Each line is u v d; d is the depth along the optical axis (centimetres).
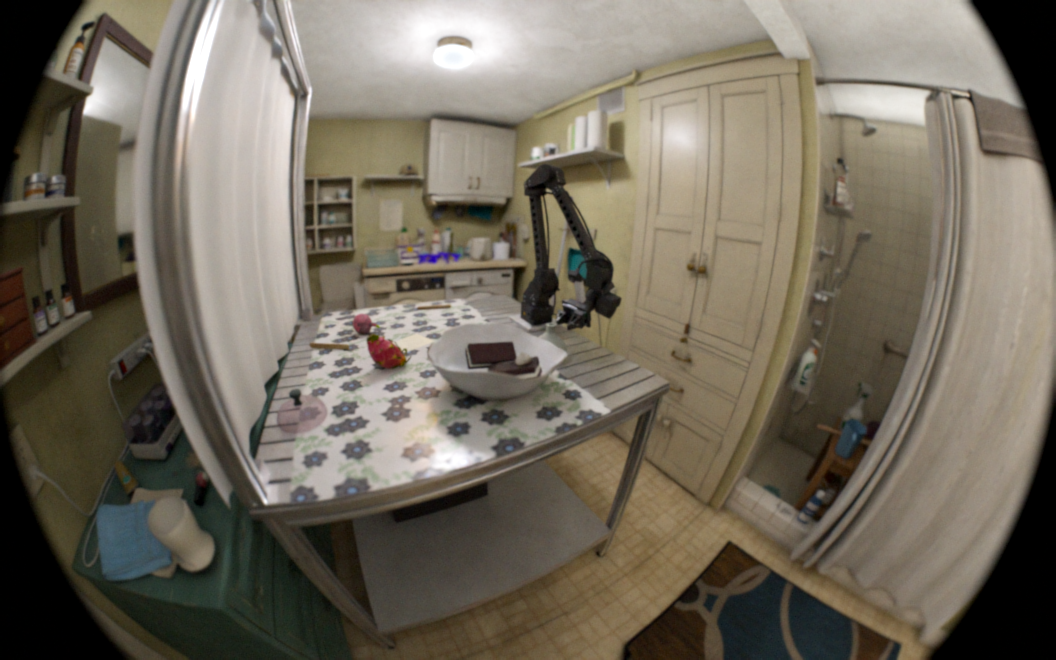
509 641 65.1
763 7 47.2
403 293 221.4
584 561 99.5
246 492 28.6
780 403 115.0
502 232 302.3
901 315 87.1
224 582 18.6
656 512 122.3
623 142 155.8
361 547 77.2
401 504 44.0
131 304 39.8
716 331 119.9
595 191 182.2
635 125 145.9
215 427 25.4
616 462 159.2
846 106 86.9
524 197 260.2
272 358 65.7
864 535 50.0
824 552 63.3
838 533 56.3
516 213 275.9
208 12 11.6
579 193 195.9
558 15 92.1
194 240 29.3
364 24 87.5
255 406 48.2
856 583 43.8
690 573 86.7
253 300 58.0
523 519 99.7
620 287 173.4
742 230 104.2
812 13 44.0
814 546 70.0
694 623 63.4
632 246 159.5
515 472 124.2
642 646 59.1
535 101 198.6
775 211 90.2
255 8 27.9
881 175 87.2
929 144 33.0
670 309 141.7
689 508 121.8
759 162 92.4
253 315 57.8
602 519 121.1
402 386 69.9
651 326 153.1
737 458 110.6
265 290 67.8
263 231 64.8
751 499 105.9
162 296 18.9
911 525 31.4
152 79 11.0
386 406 61.3
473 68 145.2
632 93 142.5
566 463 159.1
